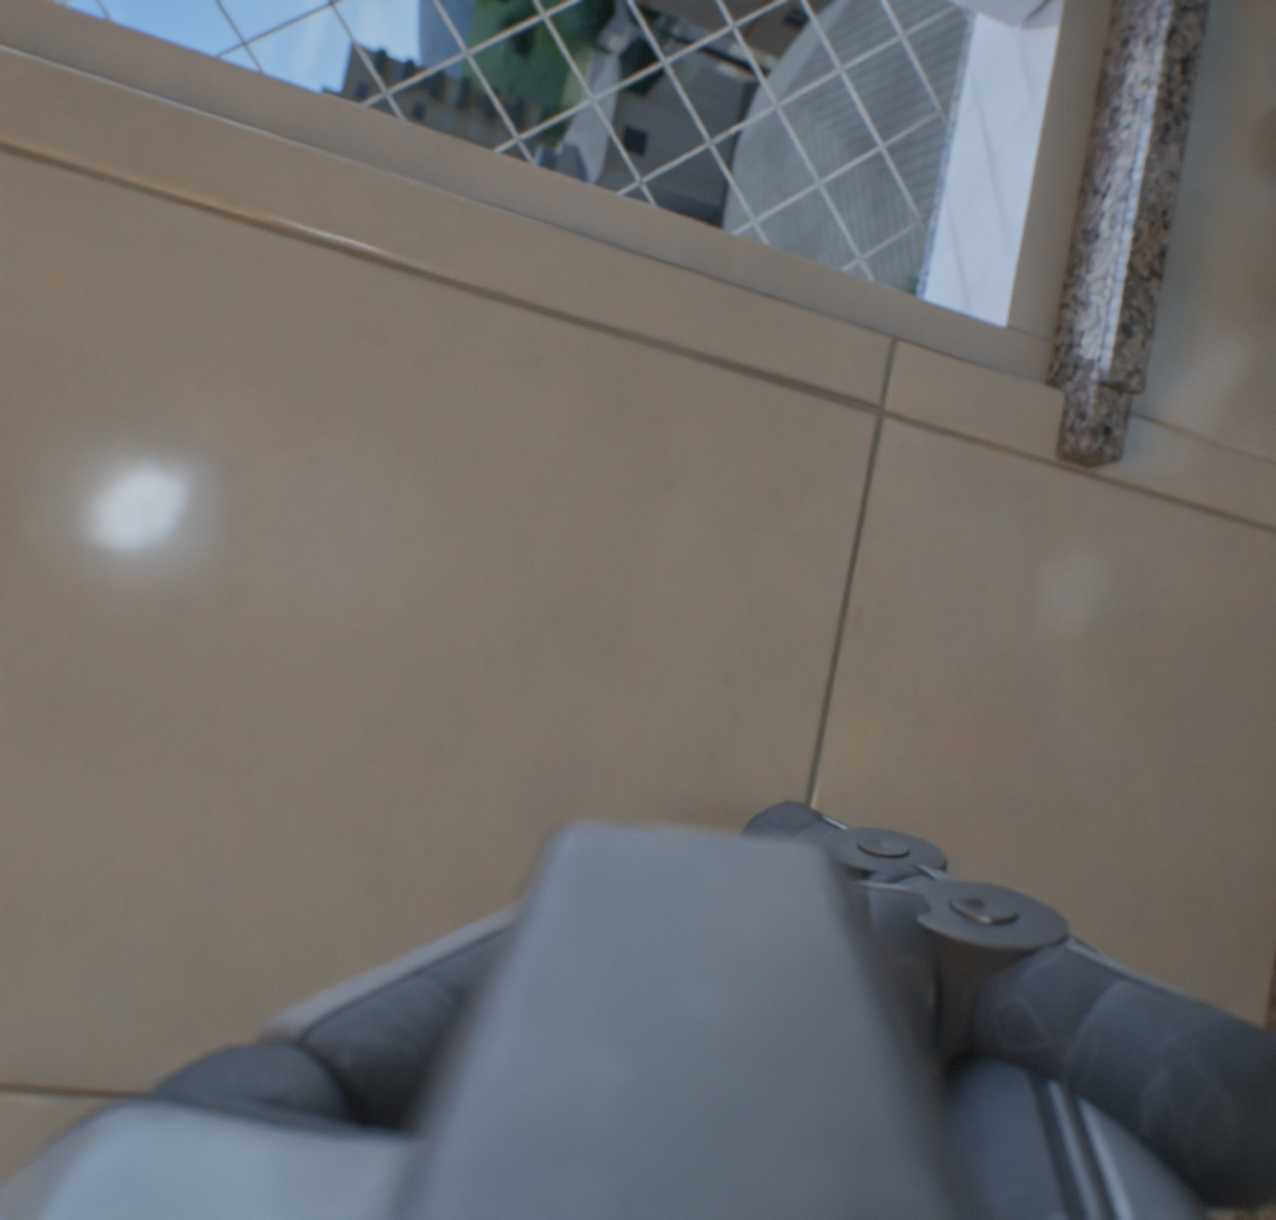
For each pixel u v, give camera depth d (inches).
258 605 12.83
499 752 13.72
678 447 14.47
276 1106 2.42
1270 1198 2.86
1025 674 16.18
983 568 15.96
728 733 14.69
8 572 12.03
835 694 15.22
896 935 3.66
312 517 13.02
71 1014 12.22
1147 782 16.88
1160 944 16.95
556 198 14.54
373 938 13.24
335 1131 2.07
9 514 12.03
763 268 15.48
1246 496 17.49
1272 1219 16.73
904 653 15.55
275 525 12.89
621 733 14.22
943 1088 3.51
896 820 15.50
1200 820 17.20
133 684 12.42
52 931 12.16
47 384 12.15
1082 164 17.18
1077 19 17.15
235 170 12.76
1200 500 17.20
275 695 12.89
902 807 15.53
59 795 12.18
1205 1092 2.87
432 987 2.96
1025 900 3.90
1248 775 17.50
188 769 12.60
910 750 15.58
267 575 12.86
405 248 13.36
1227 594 17.37
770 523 14.88
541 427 13.89
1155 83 15.91
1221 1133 2.83
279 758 12.90
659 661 14.38
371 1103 2.57
